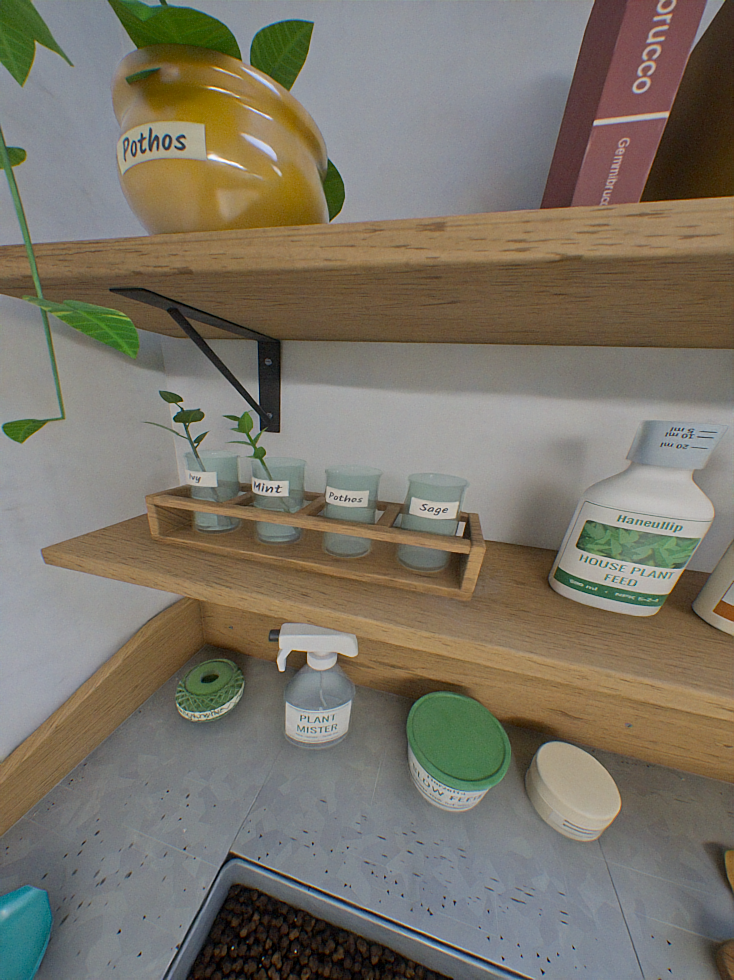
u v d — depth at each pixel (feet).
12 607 0.991
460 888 0.945
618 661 0.652
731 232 0.375
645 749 1.307
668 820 1.138
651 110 0.415
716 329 0.688
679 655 0.680
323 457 1.289
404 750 1.314
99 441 1.137
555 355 0.973
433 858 1.005
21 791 1.020
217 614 1.677
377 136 0.895
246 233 0.505
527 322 0.725
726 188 0.471
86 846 0.983
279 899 0.985
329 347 1.131
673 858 1.039
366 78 0.858
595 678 0.634
